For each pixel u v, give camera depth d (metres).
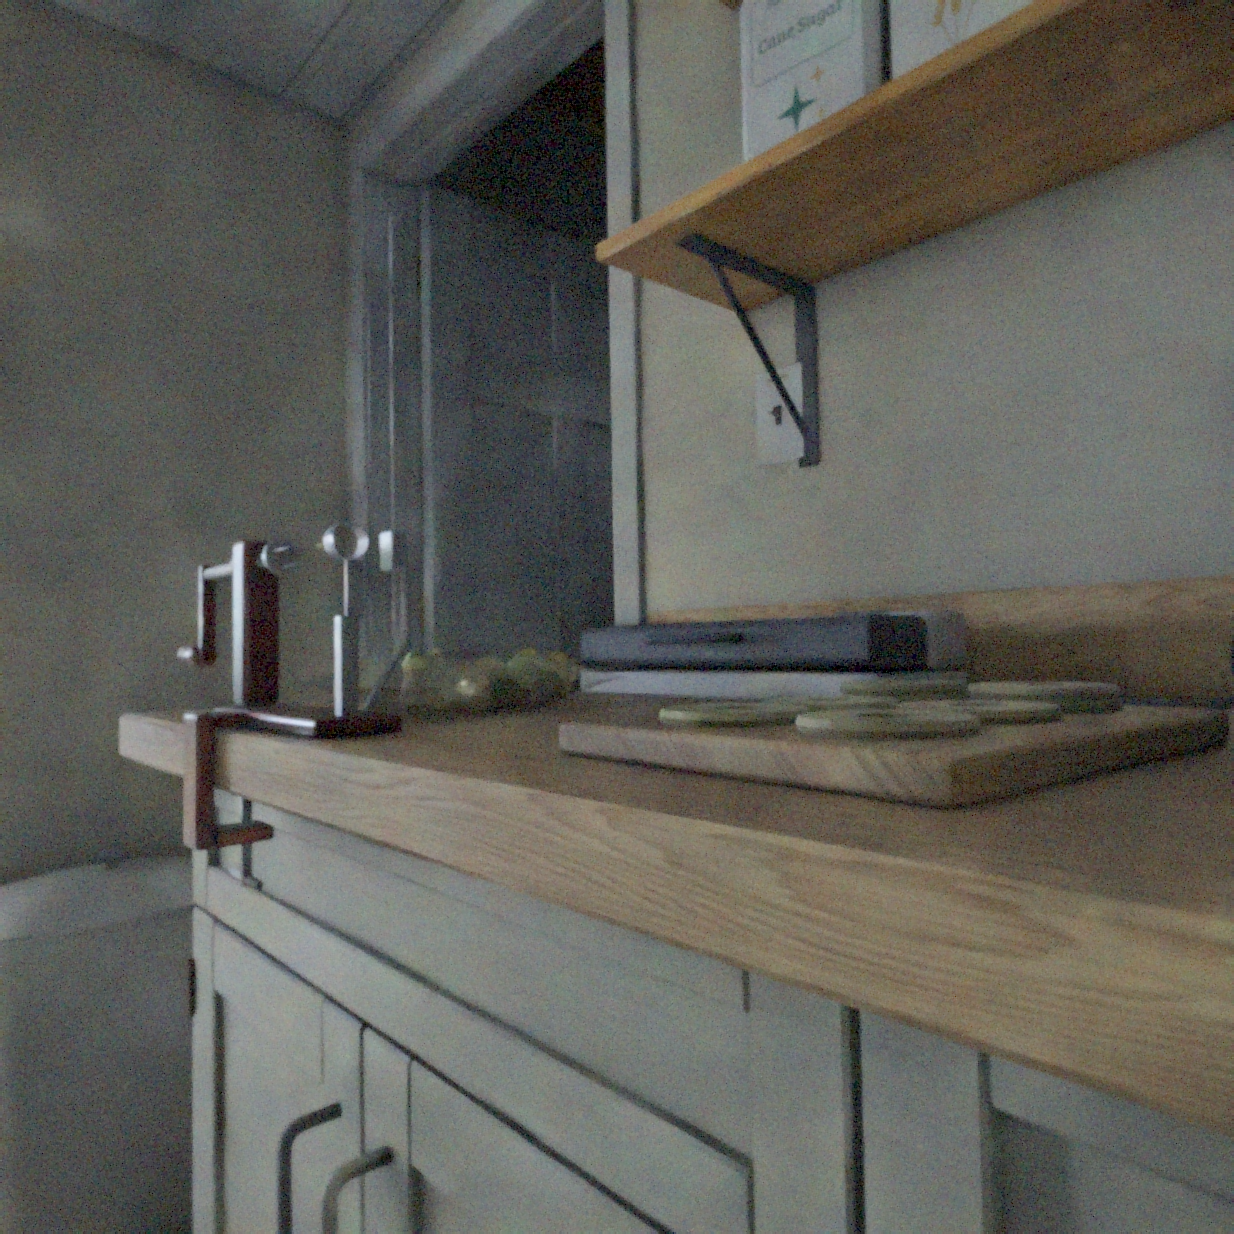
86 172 1.643
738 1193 0.307
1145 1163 0.211
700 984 0.322
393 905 0.519
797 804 0.269
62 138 1.619
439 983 0.478
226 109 1.819
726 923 0.233
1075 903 0.169
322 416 1.932
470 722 0.603
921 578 0.906
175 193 1.746
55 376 1.597
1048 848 0.206
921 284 0.910
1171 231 0.737
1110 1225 0.224
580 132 2.469
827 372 0.996
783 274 0.969
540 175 2.367
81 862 1.595
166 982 1.415
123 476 1.665
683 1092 0.338
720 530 1.116
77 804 1.594
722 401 1.116
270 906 0.648
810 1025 0.285
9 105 1.566
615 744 0.372
